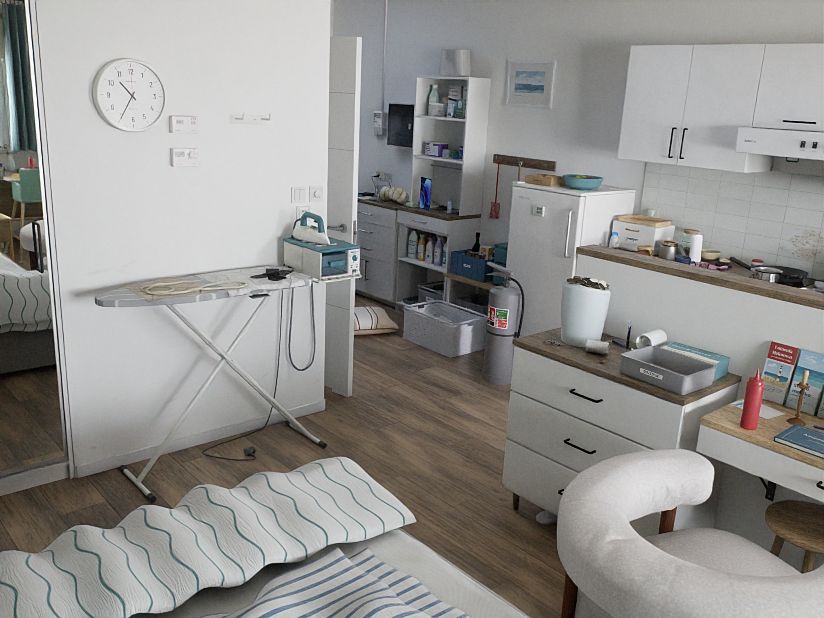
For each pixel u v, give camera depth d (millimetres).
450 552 3073
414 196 6264
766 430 2517
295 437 4009
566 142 5284
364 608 1789
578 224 4561
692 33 4491
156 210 3443
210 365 3819
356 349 5411
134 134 3298
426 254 6138
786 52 3800
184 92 3398
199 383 3802
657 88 4353
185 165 3451
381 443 3991
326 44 3815
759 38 4208
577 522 2050
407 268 6405
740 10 4263
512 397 3258
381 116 6648
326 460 2515
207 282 3460
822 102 3710
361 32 6774
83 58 3090
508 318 4768
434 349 5448
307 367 4190
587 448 2992
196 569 1895
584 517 2063
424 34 6179
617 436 2875
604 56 4958
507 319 4768
